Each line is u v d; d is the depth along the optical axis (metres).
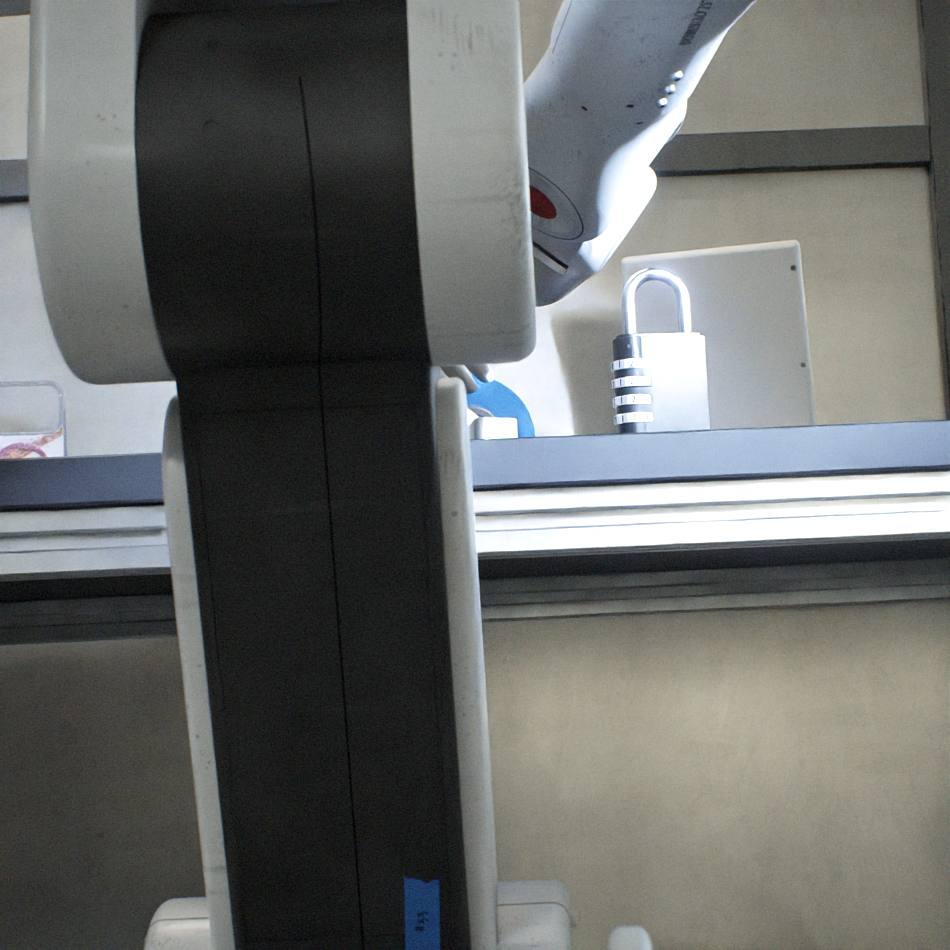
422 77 0.895
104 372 0.945
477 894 1.033
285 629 0.985
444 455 0.974
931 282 2.334
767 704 2.278
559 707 2.268
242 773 1.006
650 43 1.084
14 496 1.316
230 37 0.914
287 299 0.909
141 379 0.958
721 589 2.147
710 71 2.348
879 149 2.329
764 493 1.357
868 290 2.330
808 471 1.351
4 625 2.097
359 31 0.912
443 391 0.993
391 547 0.974
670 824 2.261
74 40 0.906
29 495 1.317
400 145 0.889
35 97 0.901
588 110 1.165
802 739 2.276
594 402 2.304
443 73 0.895
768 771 2.271
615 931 0.773
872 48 2.359
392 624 0.984
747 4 1.055
